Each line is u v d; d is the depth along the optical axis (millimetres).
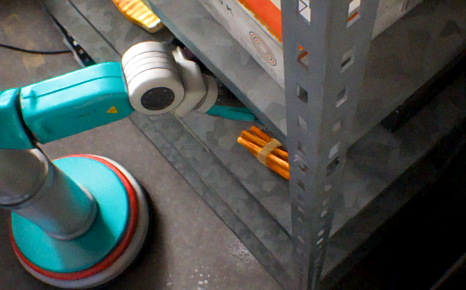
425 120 933
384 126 936
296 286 1318
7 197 1370
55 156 1979
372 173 913
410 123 934
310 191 575
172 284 1807
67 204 1555
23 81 2082
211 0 532
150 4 585
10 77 2092
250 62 544
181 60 698
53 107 639
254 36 500
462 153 1220
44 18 2158
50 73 2082
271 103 529
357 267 1775
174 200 1893
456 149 1159
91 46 1497
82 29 1515
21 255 1748
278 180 923
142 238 1795
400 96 524
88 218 1706
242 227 1722
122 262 1755
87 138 1989
